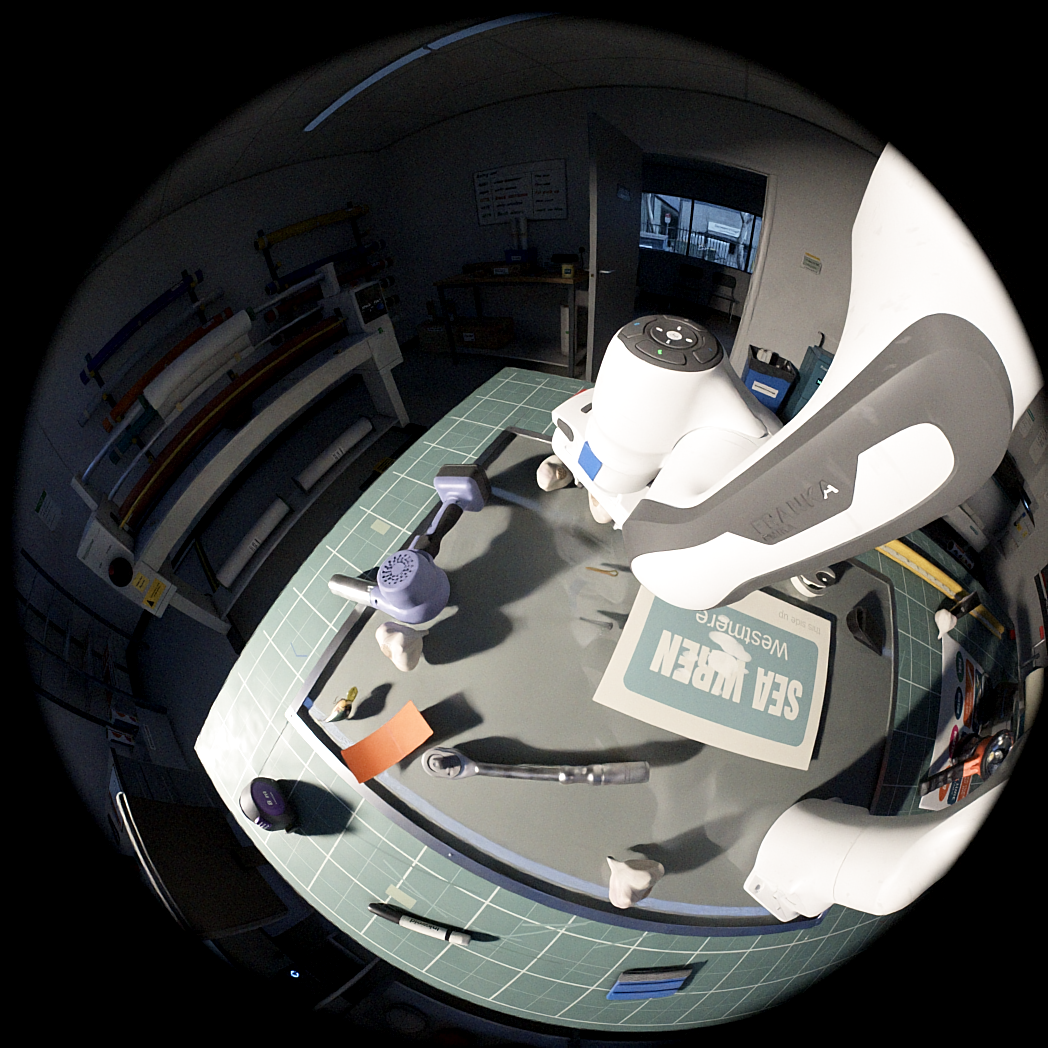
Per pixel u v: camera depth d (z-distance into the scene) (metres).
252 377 0.928
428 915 0.168
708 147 0.675
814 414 0.072
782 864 0.140
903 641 0.293
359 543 0.486
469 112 0.803
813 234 0.818
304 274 1.564
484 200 1.645
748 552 0.125
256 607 1.375
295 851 0.192
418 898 0.184
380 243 1.976
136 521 0.585
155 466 0.632
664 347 0.157
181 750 0.759
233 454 0.934
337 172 1.079
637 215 1.351
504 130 0.977
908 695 0.235
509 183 1.452
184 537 1.601
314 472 1.536
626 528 0.204
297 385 1.010
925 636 0.279
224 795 0.212
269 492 1.947
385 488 0.556
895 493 0.055
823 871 0.085
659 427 0.199
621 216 1.200
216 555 1.621
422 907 0.175
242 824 0.191
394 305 2.750
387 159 1.271
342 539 0.493
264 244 1.056
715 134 0.546
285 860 0.176
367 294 1.162
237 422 0.846
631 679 0.345
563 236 1.782
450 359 2.897
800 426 0.079
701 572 0.158
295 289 0.931
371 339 1.349
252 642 0.380
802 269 1.092
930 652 0.257
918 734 0.183
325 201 1.257
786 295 1.330
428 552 0.396
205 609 1.007
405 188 1.610
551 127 0.900
